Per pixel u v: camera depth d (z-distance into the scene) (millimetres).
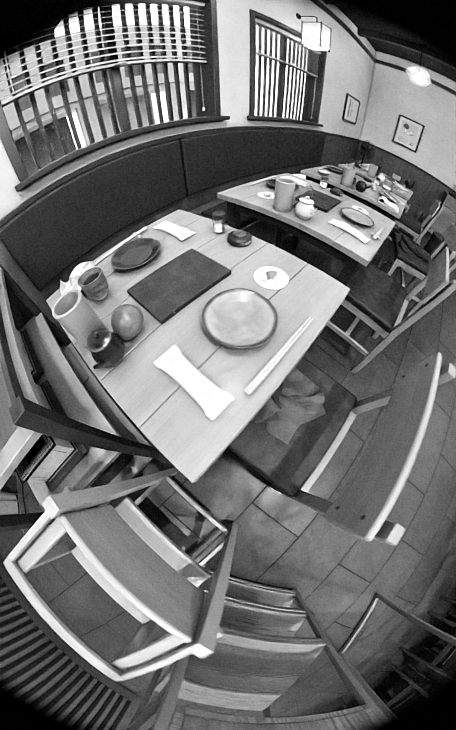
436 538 689
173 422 386
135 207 916
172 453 363
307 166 1696
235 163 1111
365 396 1110
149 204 963
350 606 606
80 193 642
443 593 451
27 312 837
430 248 1618
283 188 600
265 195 764
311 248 1656
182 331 465
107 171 651
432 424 1007
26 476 404
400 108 849
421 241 1955
